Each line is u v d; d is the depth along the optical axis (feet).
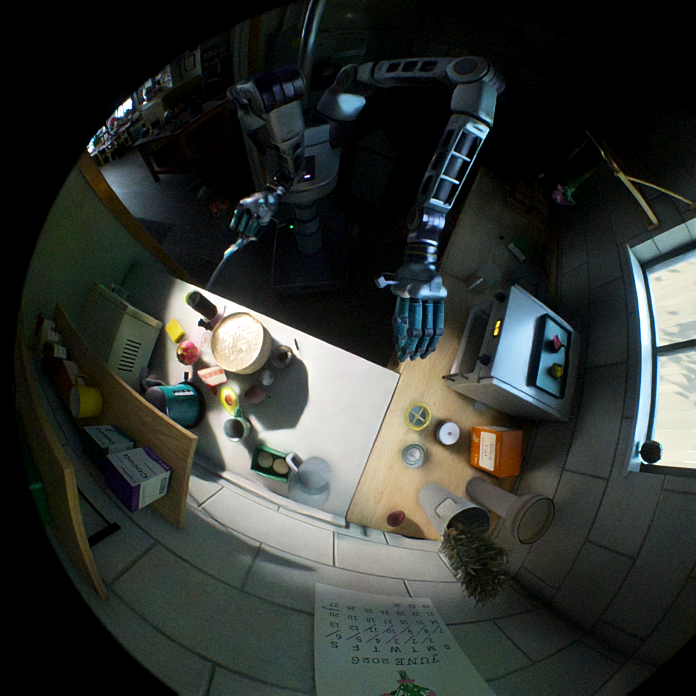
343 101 1.384
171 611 0.327
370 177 5.190
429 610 1.306
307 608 0.975
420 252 1.745
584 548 1.514
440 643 0.912
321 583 1.306
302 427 2.581
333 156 2.271
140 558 0.464
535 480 2.648
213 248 4.914
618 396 1.944
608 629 0.626
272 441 2.469
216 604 0.607
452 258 3.318
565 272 3.464
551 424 2.812
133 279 1.934
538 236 3.991
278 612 0.824
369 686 0.447
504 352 2.205
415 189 6.778
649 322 1.903
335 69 2.158
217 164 4.895
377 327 5.965
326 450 2.624
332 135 1.845
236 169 5.137
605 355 2.286
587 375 2.493
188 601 0.483
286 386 2.577
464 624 1.164
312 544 1.807
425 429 2.953
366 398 2.806
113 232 1.151
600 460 1.884
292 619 0.818
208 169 4.785
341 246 4.971
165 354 2.135
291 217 4.709
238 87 0.572
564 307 3.298
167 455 1.035
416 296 1.775
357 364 2.817
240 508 1.768
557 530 1.949
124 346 1.459
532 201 3.684
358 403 2.776
